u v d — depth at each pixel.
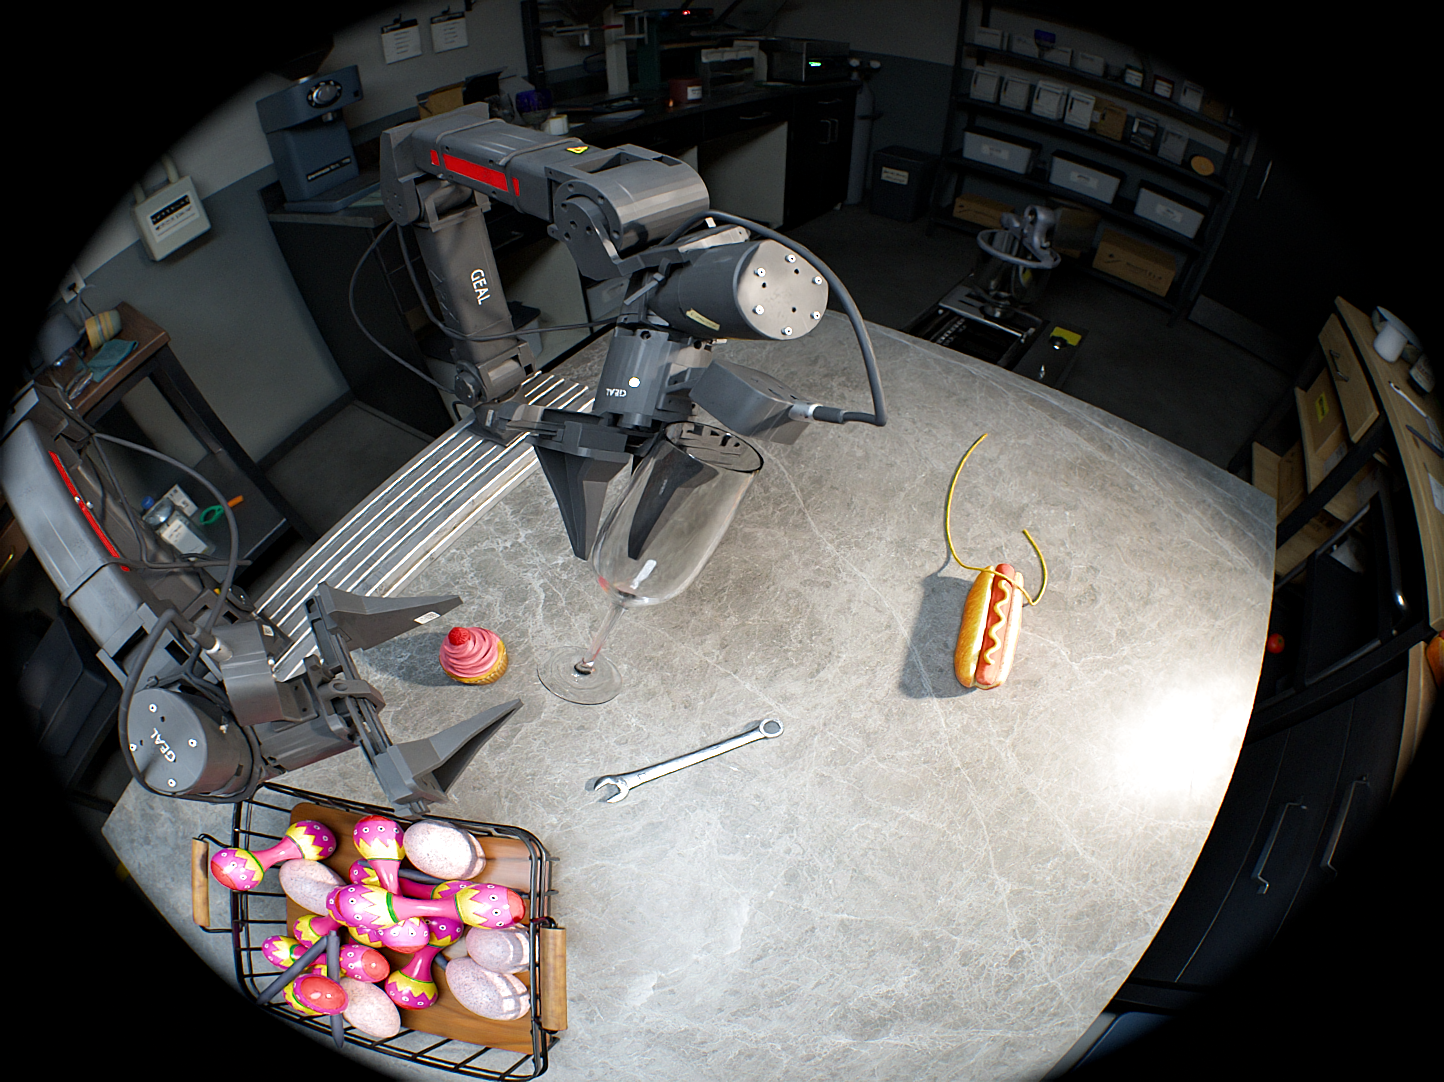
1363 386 0.826
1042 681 0.584
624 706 0.578
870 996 0.395
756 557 0.677
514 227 1.345
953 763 0.537
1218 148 1.537
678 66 1.916
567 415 0.336
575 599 0.647
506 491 0.724
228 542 1.261
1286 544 1.304
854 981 0.407
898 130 2.432
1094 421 0.814
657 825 0.508
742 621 0.632
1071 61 1.575
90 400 0.680
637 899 0.463
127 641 0.255
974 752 0.543
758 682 0.593
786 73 1.804
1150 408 1.878
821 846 0.494
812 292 0.306
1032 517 0.708
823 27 1.990
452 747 0.299
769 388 0.304
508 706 0.325
